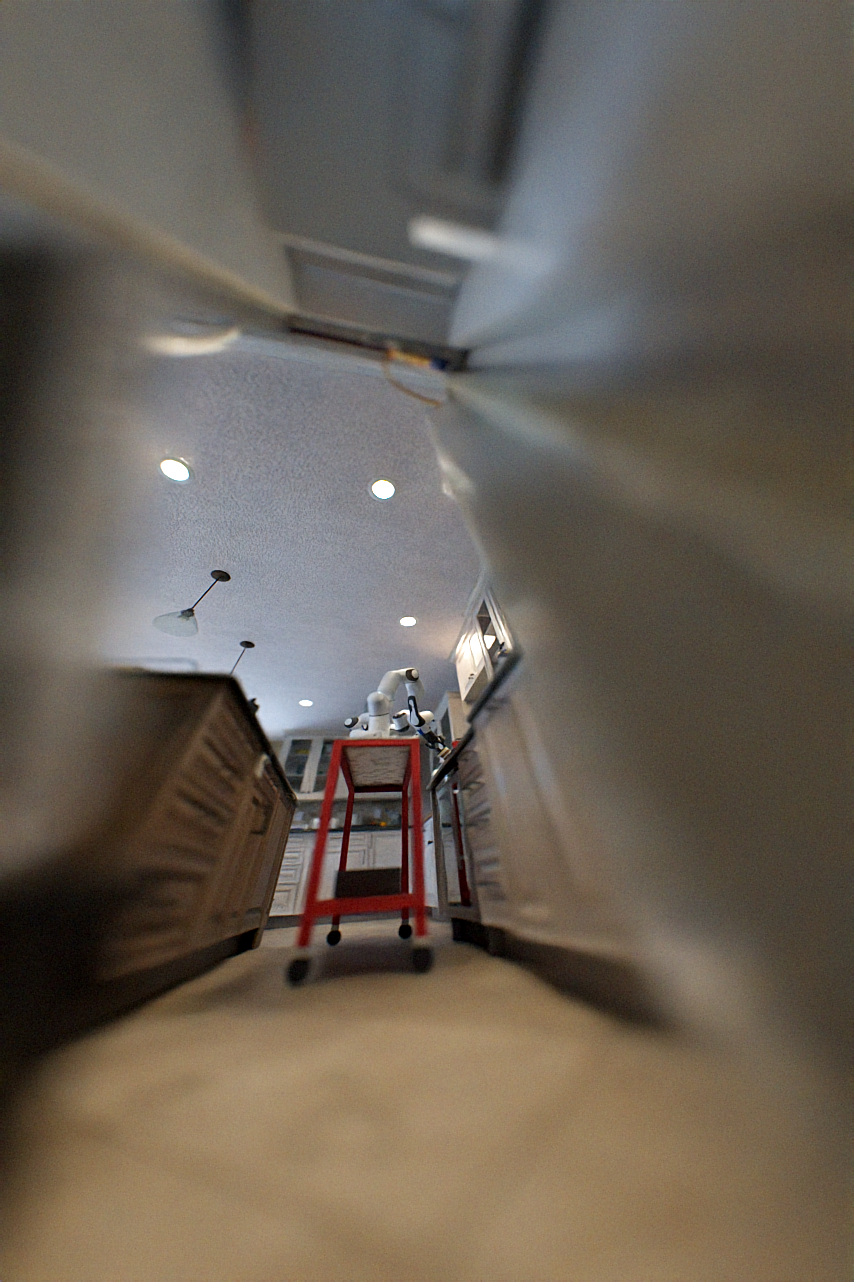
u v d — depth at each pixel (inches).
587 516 10.13
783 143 4.75
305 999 32.31
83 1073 20.52
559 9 14.57
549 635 6.97
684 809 4.09
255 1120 14.93
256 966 50.64
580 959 29.28
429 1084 16.74
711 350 8.85
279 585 99.74
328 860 132.77
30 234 8.16
